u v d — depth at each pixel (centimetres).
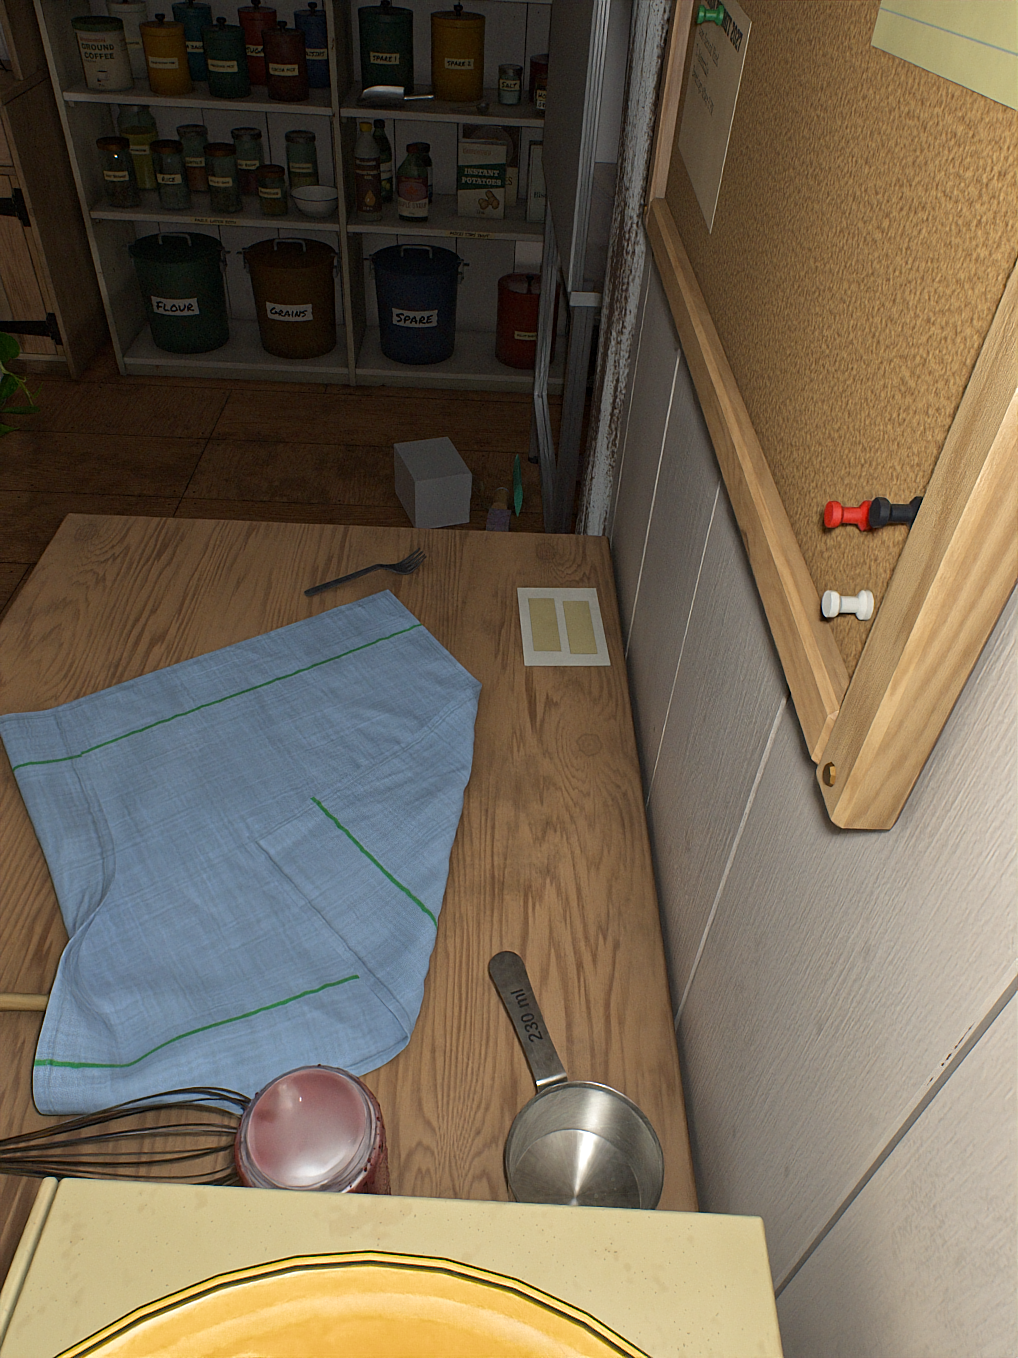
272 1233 31.9
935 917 27.8
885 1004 30.9
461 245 320.0
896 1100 29.9
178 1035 54.7
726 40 51.8
